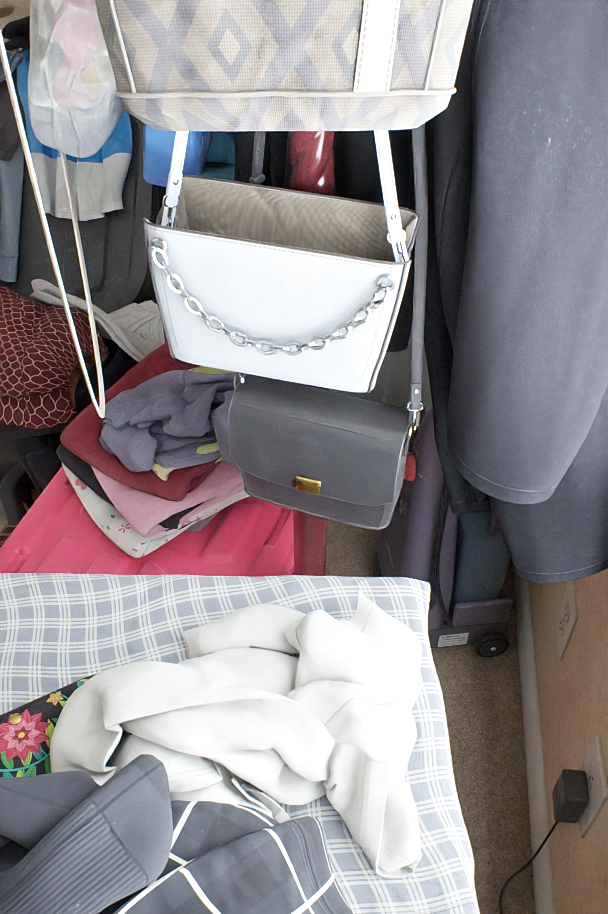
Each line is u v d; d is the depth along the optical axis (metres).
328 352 0.774
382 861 0.661
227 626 0.803
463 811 1.438
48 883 0.481
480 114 0.618
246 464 0.956
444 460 1.022
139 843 0.513
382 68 0.491
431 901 0.647
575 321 0.707
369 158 0.821
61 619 0.851
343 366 0.783
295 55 0.490
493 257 0.677
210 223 0.806
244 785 0.673
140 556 1.336
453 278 0.776
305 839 0.606
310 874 0.594
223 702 0.676
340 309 0.736
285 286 0.731
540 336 0.713
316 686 0.730
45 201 1.837
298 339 0.770
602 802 1.044
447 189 0.696
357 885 0.657
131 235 1.884
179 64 0.503
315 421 0.893
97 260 1.885
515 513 0.938
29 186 1.903
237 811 0.591
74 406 1.647
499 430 0.784
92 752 0.657
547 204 0.645
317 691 0.729
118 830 0.514
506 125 0.614
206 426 1.326
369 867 0.668
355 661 0.735
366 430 0.880
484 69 0.601
